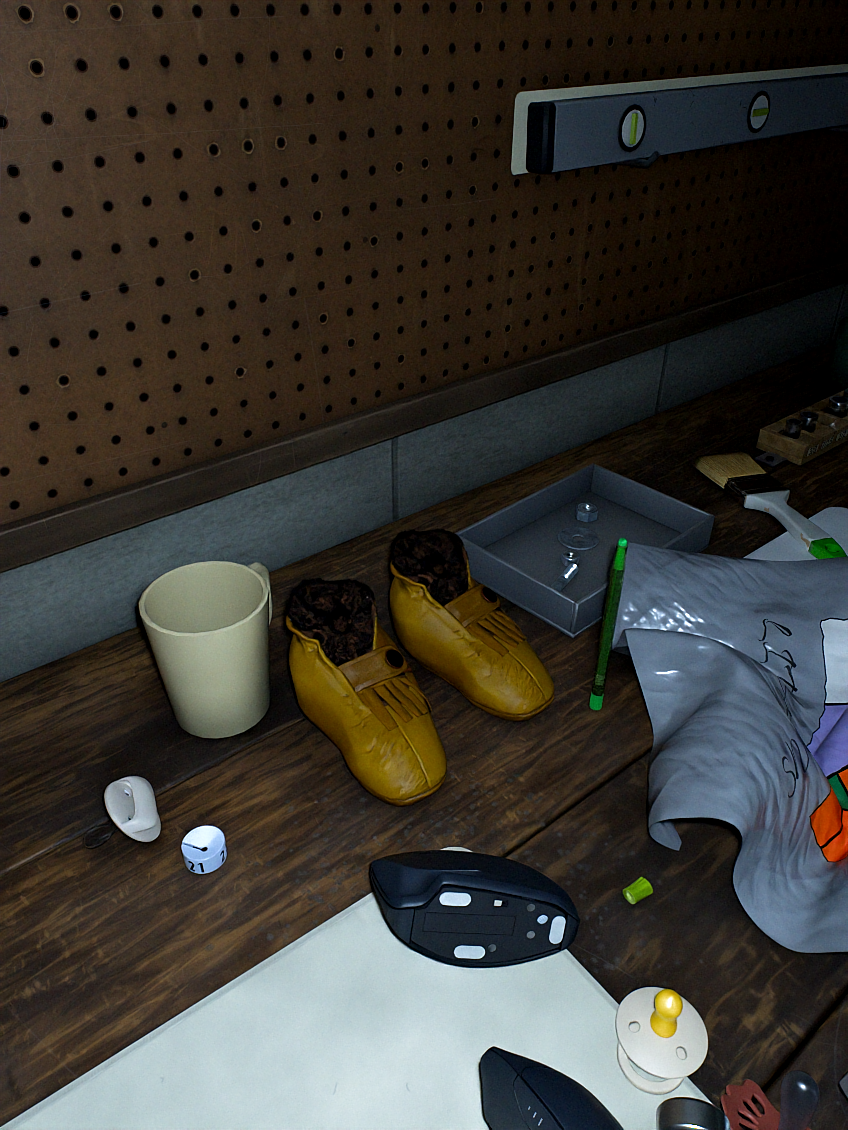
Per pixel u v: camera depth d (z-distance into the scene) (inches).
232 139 22.24
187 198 22.17
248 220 23.49
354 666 22.54
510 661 23.97
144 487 24.66
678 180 34.23
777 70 35.11
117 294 22.12
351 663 22.56
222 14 20.76
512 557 30.68
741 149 35.93
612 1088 15.93
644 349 37.13
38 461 22.73
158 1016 17.19
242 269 24.02
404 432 30.22
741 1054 16.70
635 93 29.88
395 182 25.93
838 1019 17.25
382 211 26.09
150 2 19.67
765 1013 17.36
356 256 26.21
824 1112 15.83
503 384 32.39
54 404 22.34
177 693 22.54
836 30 36.47
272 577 29.85
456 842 20.72
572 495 33.84
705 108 31.81
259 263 24.27
